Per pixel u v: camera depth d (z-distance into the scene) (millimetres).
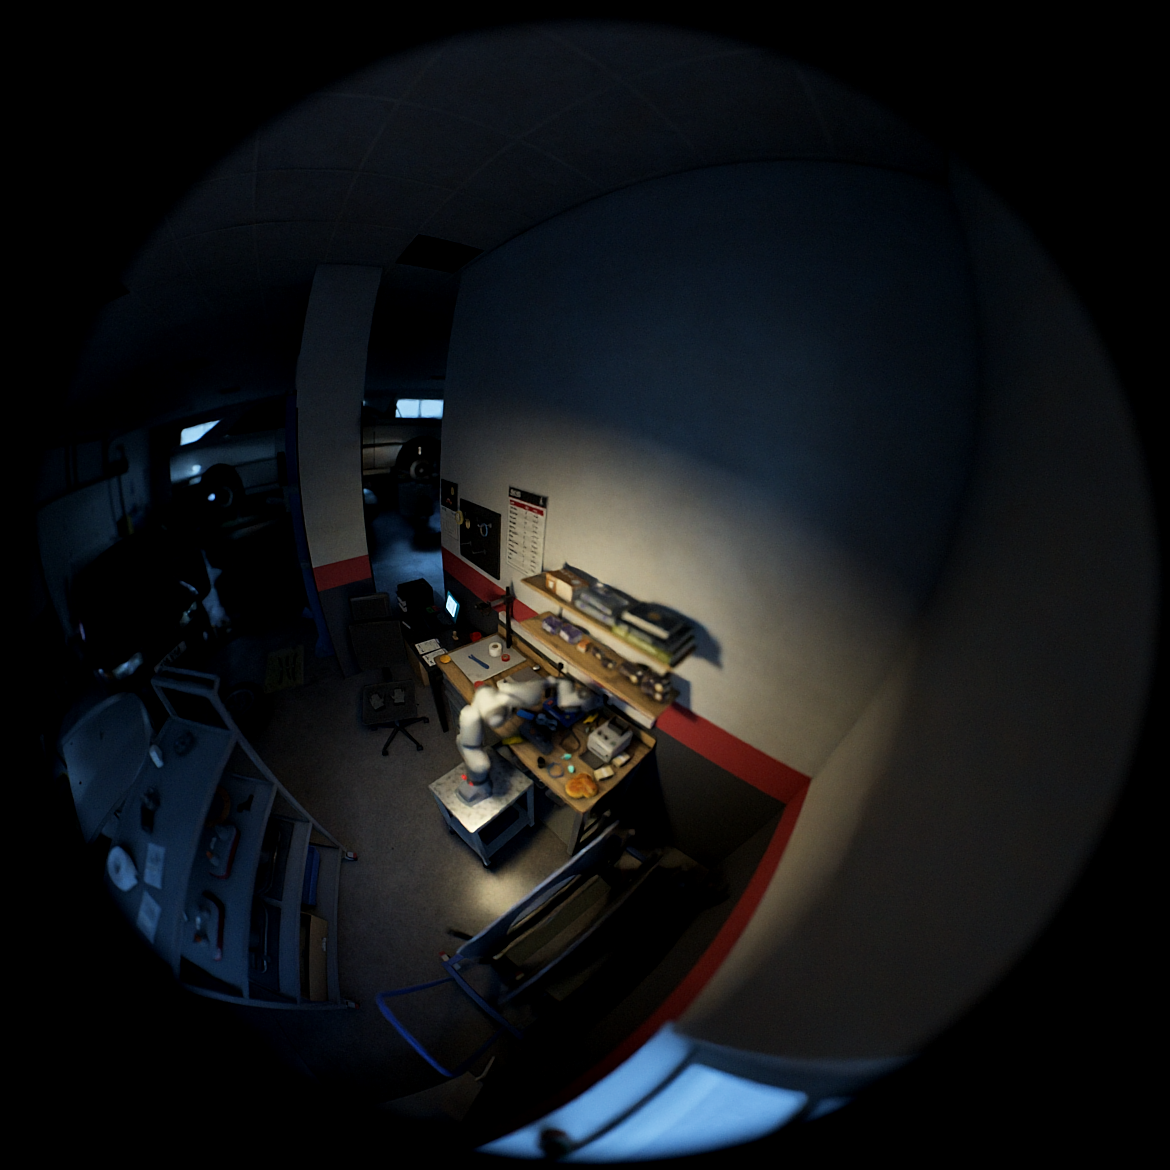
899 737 557
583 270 1214
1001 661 256
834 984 136
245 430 2287
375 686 2298
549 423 1668
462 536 2626
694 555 1316
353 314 1581
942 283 308
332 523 2271
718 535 1223
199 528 4441
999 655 267
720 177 582
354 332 1679
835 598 961
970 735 272
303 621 3435
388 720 2066
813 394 825
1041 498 181
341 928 828
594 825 1890
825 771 1000
